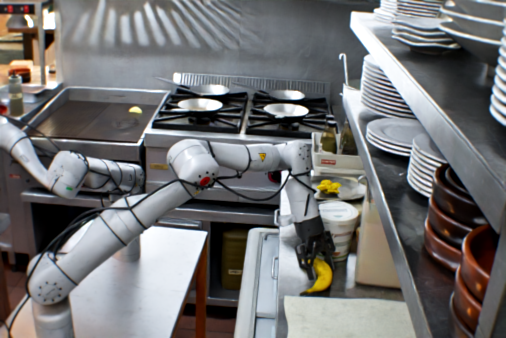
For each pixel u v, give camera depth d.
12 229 2.995
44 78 3.103
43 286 1.235
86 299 1.709
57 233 3.587
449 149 0.648
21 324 1.567
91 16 3.123
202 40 3.145
